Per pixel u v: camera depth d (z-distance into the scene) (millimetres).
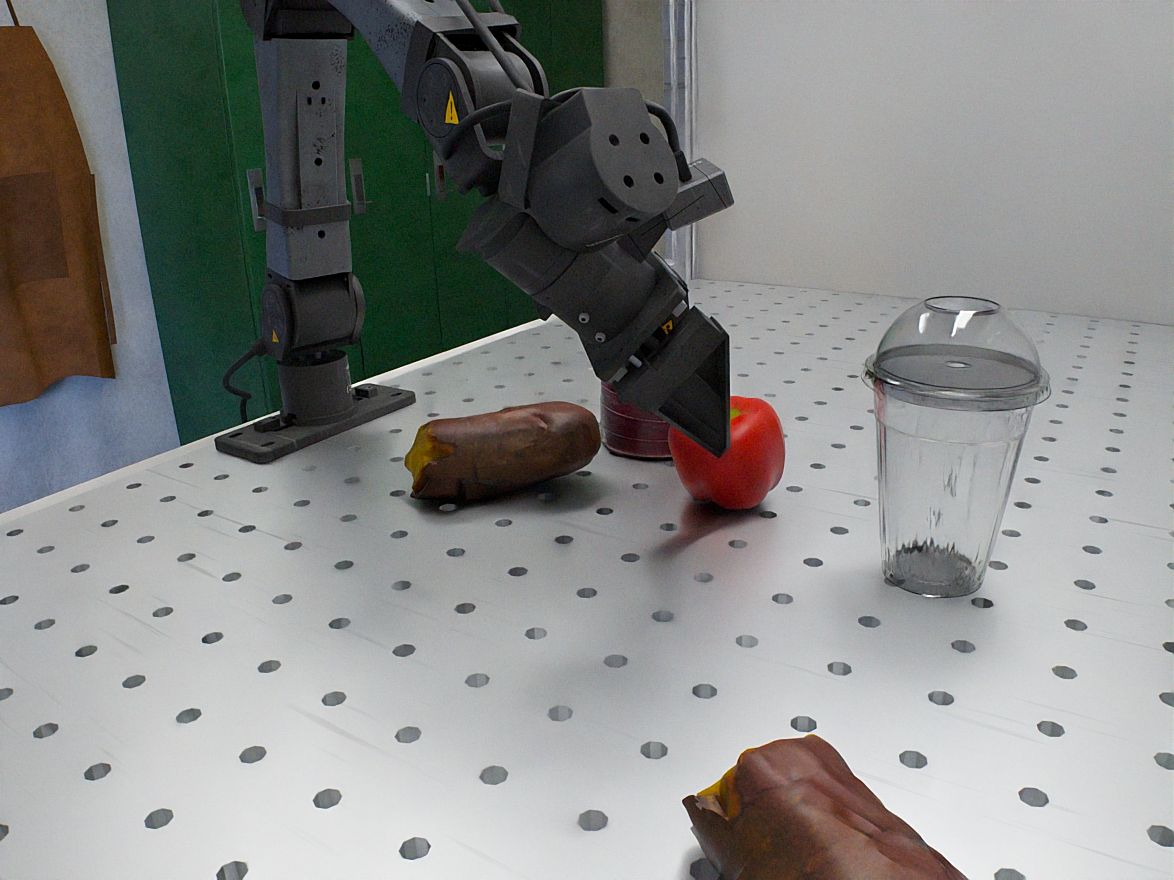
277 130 673
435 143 520
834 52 1224
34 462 2076
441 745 399
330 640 483
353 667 458
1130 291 1111
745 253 1398
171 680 448
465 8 505
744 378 921
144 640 484
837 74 1231
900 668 442
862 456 710
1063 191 1119
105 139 2087
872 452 718
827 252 1324
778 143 1312
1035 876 313
